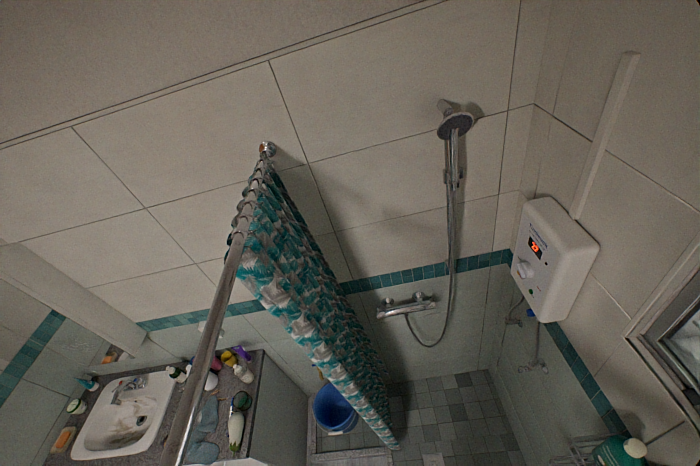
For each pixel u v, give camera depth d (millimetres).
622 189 597
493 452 1737
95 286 1310
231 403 1543
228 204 1030
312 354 887
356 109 825
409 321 1466
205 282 1312
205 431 1467
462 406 1941
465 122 737
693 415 560
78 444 1598
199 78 755
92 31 705
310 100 805
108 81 778
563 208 792
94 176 938
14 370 1564
